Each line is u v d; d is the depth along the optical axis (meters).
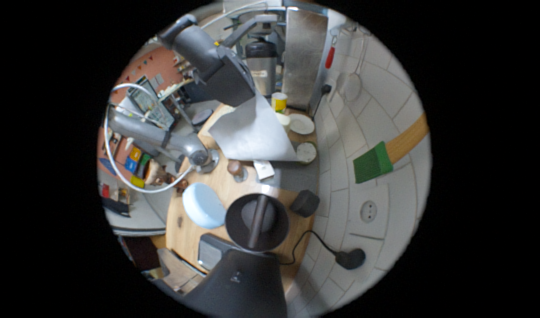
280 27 0.155
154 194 1.048
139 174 0.913
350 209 0.123
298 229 0.239
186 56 0.051
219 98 0.147
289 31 0.100
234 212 0.200
